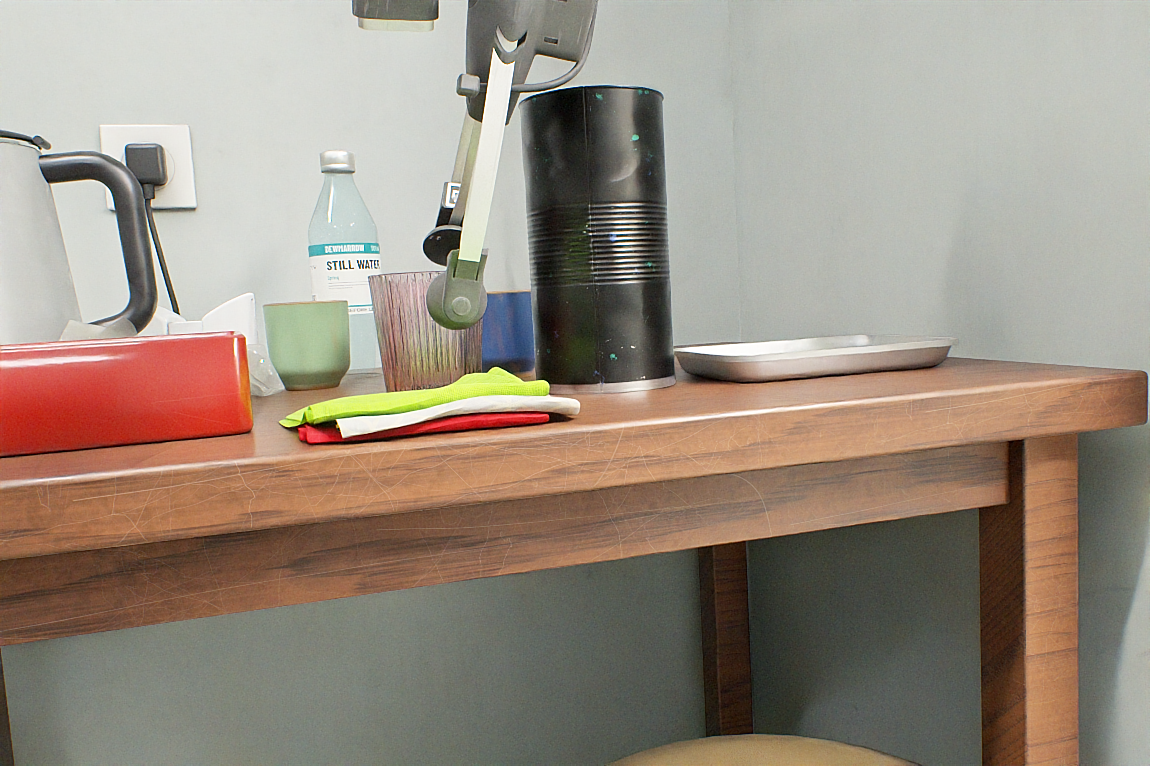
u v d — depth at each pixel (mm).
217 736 1010
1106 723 659
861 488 570
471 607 1082
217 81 959
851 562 957
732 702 1088
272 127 978
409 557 492
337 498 439
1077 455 603
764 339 1097
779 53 1012
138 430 488
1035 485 594
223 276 975
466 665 1085
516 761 1112
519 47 522
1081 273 648
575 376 618
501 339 760
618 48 1081
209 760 1009
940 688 834
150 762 991
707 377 687
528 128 624
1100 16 616
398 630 1059
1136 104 596
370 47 1001
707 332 1142
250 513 428
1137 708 632
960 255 764
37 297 726
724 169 1132
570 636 1120
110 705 975
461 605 1078
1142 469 613
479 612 1085
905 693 885
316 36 984
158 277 957
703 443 492
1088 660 670
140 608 455
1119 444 629
